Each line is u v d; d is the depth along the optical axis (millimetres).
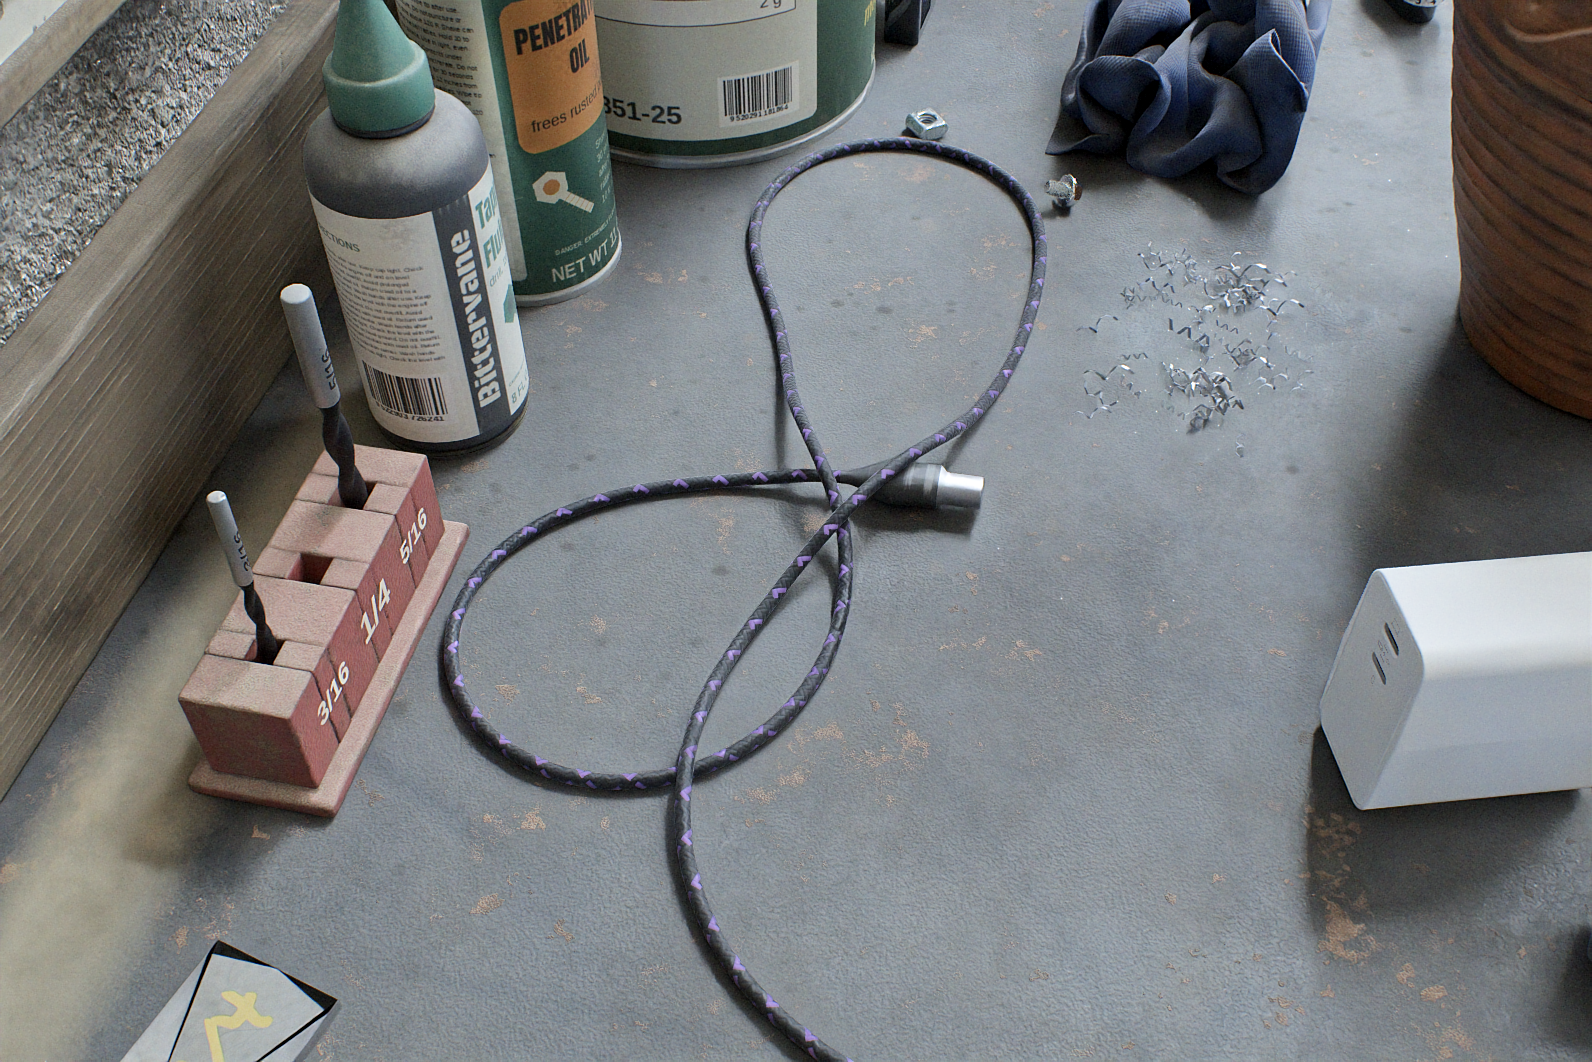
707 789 443
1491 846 429
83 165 507
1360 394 551
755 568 499
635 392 555
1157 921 414
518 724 459
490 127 532
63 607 455
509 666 474
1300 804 438
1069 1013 397
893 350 569
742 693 466
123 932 415
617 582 496
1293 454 531
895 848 430
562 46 522
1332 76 689
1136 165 641
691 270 601
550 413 548
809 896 420
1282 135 610
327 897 422
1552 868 424
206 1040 390
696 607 488
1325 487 521
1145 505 516
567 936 413
